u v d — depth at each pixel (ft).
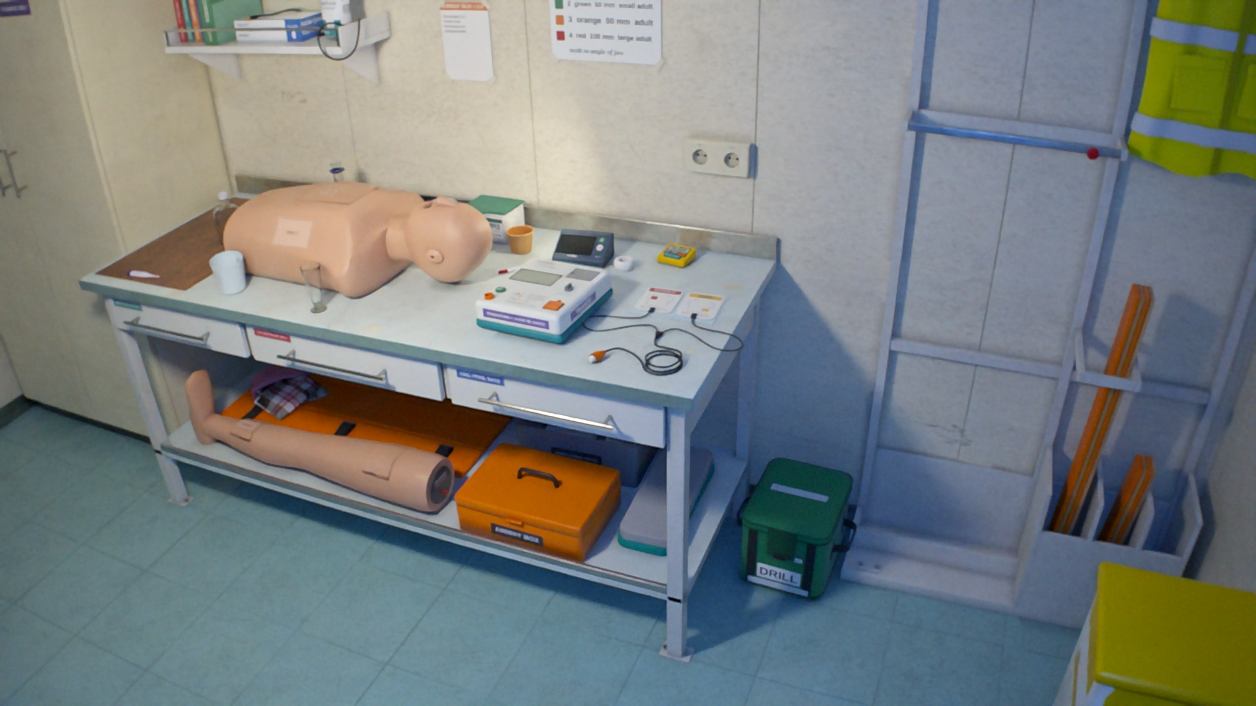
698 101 7.394
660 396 6.094
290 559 8.669
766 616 7.939
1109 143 6.259
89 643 7.669
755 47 6.999
